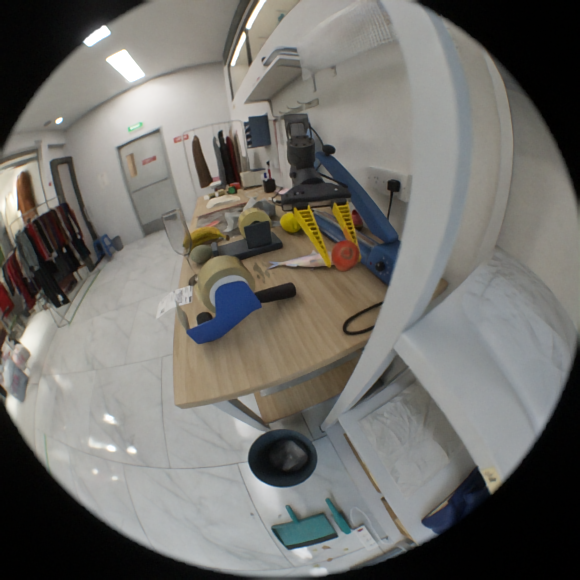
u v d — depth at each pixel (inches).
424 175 3.06
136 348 45.72
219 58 66.16
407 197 17.46
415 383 15.36
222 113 100.47
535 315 2.59
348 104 19.15
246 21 23.07
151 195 117.14
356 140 21.89
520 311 3.30
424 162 2.90
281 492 17.43
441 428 9.92
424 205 3.41
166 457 21.47
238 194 54.51
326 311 15.08
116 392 32.49
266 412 25.85
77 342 45.26
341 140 24.79
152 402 32.34
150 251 103.12
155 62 42.19
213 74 77.14
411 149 14.61
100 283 81.37
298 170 14.09
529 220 4.66
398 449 10.13
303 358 11.99
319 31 7.43
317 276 18.80
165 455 21.82
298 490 17.57
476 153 7.66
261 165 71.62
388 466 8.98
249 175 59.23
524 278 4.41
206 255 22.61
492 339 3.36
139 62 33.41
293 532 8.80
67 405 21.87
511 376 2.05
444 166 2.46
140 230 125.93
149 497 10.80
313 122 28.95
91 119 53.76
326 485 17.76
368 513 9.93
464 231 12.37
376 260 16.65
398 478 7.42
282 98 34.34
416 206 3.65
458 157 2.08
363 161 22.71
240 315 13.70
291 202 13.01
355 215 24.81
